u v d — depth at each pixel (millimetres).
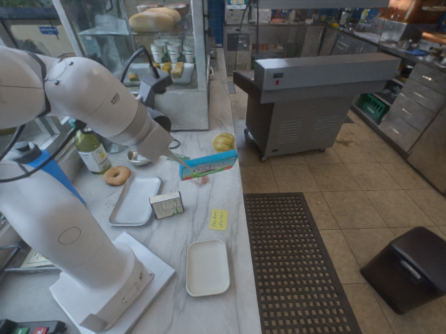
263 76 1451
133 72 982
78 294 379
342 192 1919
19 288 468
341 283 1336
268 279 1342
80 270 329
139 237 563
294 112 1844
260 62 1520
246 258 522
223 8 3982
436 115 1898
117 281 395
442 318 1199
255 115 2210
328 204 1813
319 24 3687
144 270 479
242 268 504
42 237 262
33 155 472
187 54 1058
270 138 1981
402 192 1923
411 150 2154
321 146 2221
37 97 199
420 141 2036
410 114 2096
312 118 1937
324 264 1415
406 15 2362
